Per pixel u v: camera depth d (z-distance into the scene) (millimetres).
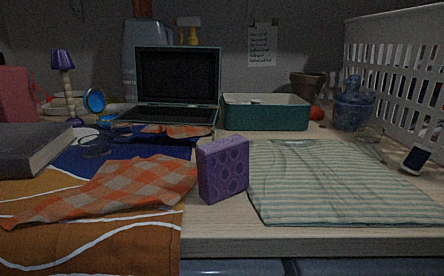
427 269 312
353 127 566
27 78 564
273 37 840
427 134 451
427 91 444
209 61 558
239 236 262
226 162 301
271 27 829
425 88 539
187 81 575
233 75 884
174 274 251
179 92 583
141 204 282
